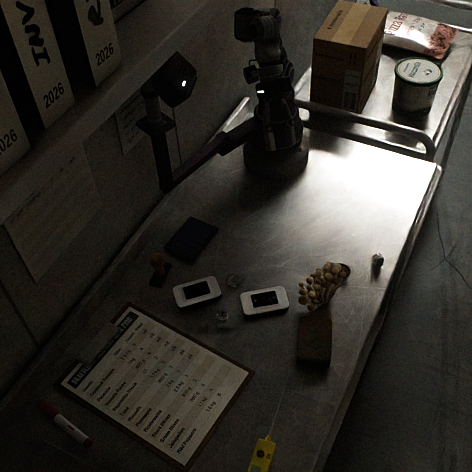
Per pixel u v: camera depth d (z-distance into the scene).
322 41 1.530
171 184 1.264
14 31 0.534
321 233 1.345
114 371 1.126
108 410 1.074
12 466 1.016
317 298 1.189
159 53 0.728
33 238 0.994
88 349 1.147
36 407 1.088
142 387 1.102
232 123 1.560
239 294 1.241
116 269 1.247
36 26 0.557
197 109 1.401
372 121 1.552
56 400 1.096
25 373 1.079
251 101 1.694
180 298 1.222
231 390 1.092
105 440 1.042
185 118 1.360
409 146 1.605
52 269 1.078
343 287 1.244
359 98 1.612
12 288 0.990
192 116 1.389
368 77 1.634
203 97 1.409
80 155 1.038
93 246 1.180
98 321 1.208
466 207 2.569
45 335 1.126
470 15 3.641
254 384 1.104
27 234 0.976
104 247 1.219
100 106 0.654
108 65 0.672
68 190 1.040
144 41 0.729
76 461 0.937
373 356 2.106
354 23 1.575
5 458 1.026
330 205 1.402
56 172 0.993
